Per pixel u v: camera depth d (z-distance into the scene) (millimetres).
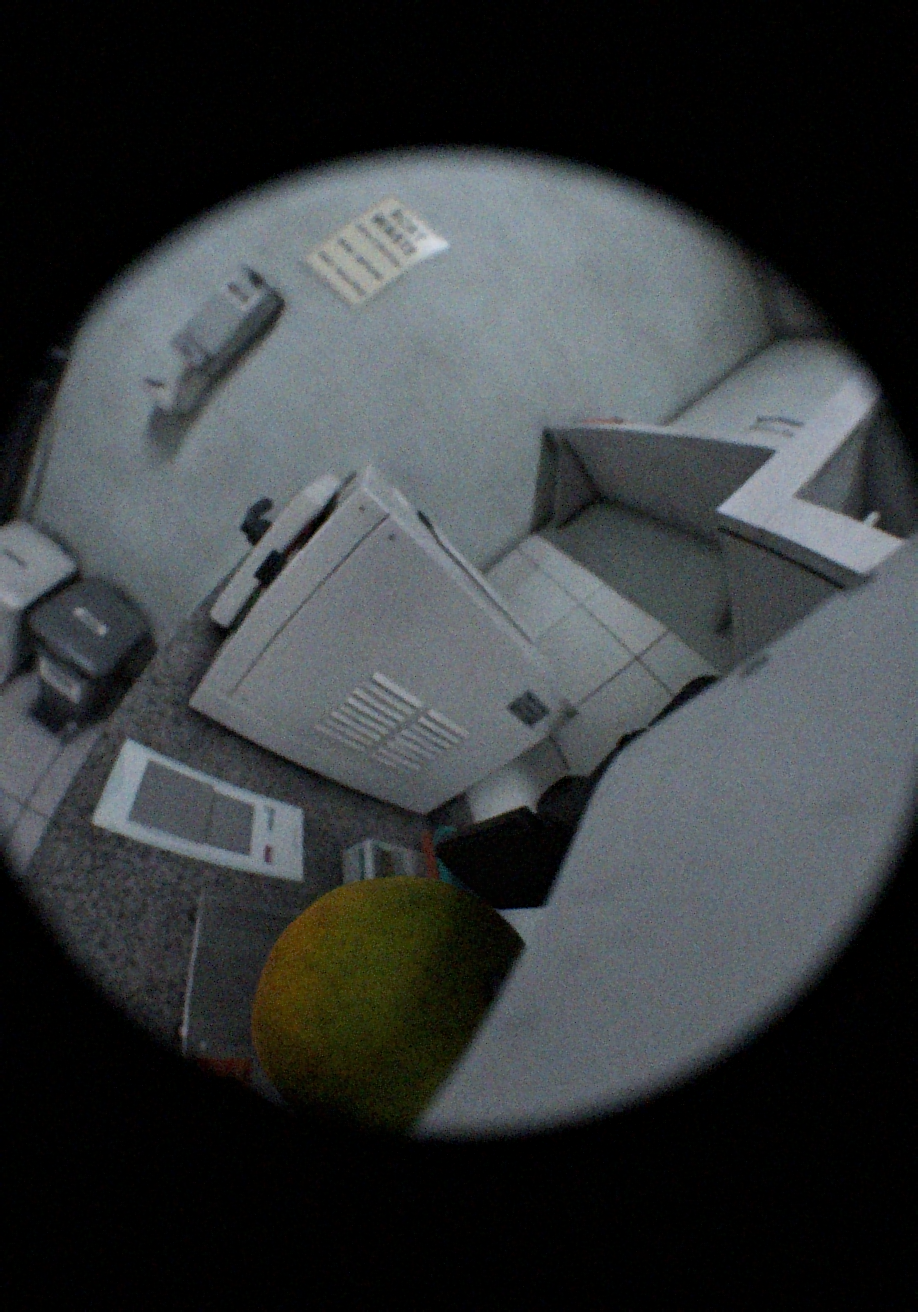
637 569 633
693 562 542
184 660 370
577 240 502
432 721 417
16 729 504
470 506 917
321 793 428
